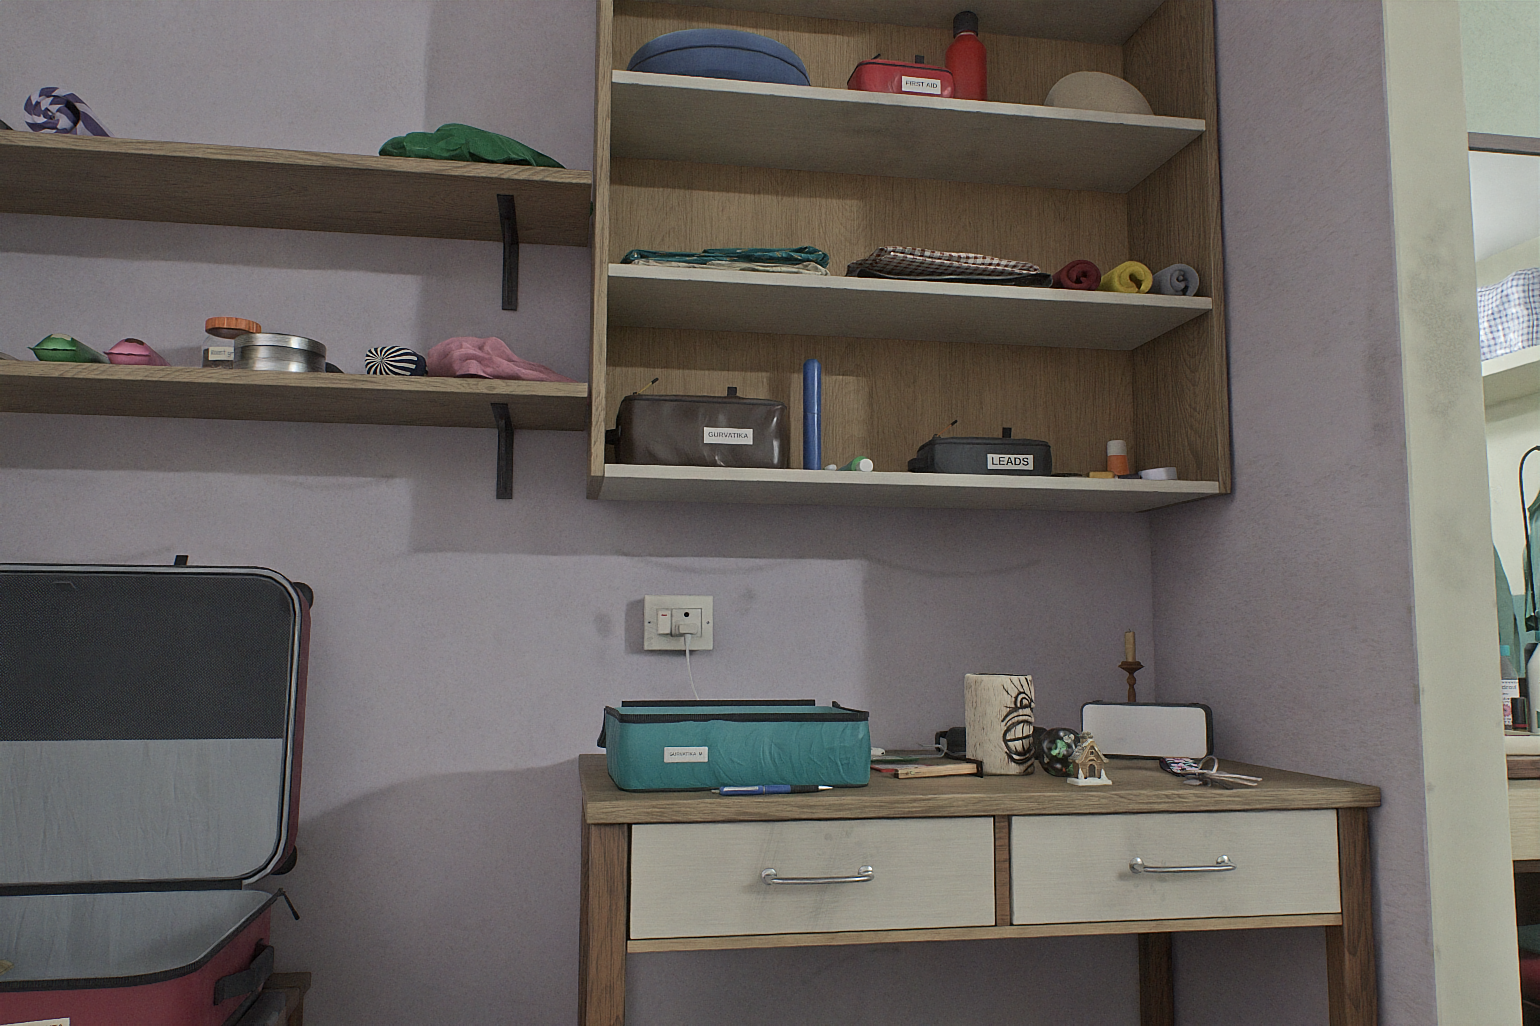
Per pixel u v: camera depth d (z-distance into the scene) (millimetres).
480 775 1802
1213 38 1839
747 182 1964
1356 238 1514
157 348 1788
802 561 1921
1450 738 1386
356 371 1834
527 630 1836
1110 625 1999
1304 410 1612
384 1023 1743
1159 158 1929
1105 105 1842
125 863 1575
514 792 1808
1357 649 1494
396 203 1725
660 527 1888
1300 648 1609
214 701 1732
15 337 1756
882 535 1948
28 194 1696
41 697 1597
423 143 1673
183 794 1603
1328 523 1556
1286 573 1644
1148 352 1988
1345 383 1529
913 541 1956
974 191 2031
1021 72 2070
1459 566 1411
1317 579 1577
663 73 1723
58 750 1588
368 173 1614
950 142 1871
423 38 1906
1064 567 1996
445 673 1809
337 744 1772
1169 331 1920
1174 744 1732
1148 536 2027
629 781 1349
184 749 1614
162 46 1836
